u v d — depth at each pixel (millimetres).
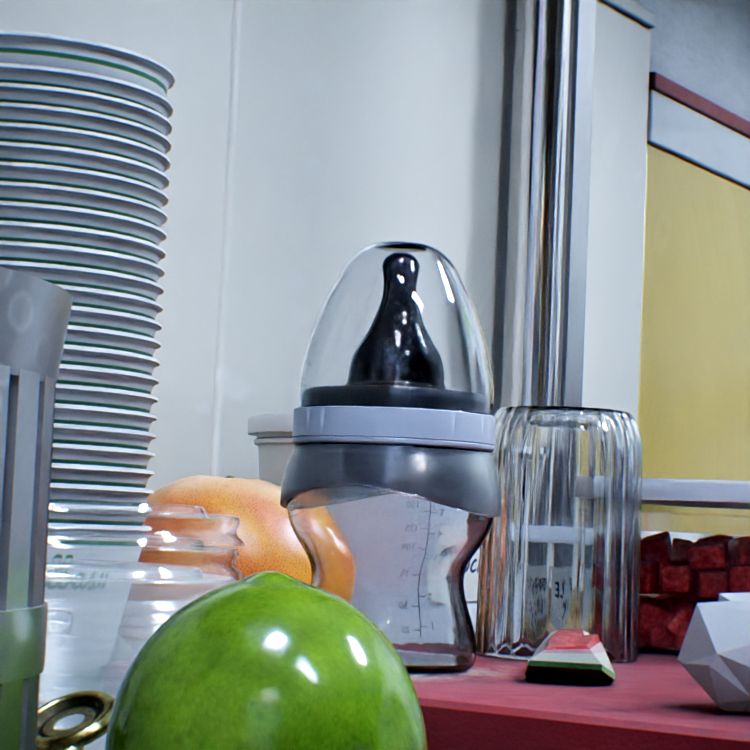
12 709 269
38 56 723
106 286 734
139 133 749
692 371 1563
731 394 1632
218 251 1028
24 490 271
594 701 577
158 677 313
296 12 1089
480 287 1267
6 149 717
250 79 1052
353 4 1139
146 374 761
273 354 1069
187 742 304
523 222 1260
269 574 328
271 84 1069
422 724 325
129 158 745
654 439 1500
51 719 427
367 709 309
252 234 1053
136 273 749
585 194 1315
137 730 311
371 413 646
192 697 307
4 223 714
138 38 972
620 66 1449
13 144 716
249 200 1051
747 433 1662
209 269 1021
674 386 1532
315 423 657
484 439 663
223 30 1032
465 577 938
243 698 304
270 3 1068
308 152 1099
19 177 718
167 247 991
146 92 750
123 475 740
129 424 745
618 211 1445
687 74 1573
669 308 1525
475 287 1261
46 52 724
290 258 1083
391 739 312
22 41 721
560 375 1289
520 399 1250
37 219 719
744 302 1658
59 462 719
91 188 730
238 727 302
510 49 1303
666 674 702
